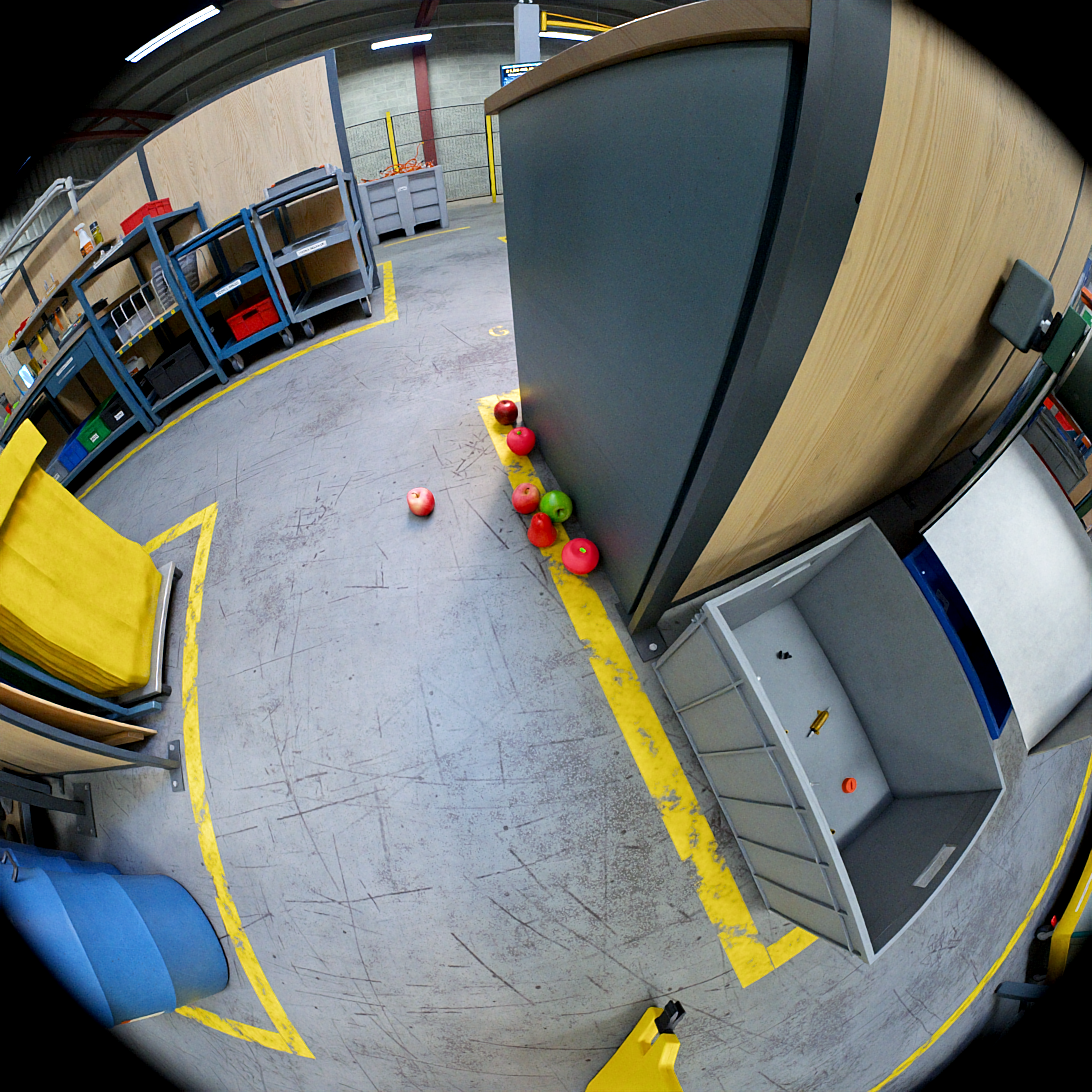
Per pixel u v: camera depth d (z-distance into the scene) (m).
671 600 0.634
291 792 0.548
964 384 0.410
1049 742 0.156
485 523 0.893
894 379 0.306
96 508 1.033
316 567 0.831
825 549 0.475
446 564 0.834
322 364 1.403
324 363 1.406
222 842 0.449
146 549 0.871
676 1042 0.205
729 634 0.413
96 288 0.674
